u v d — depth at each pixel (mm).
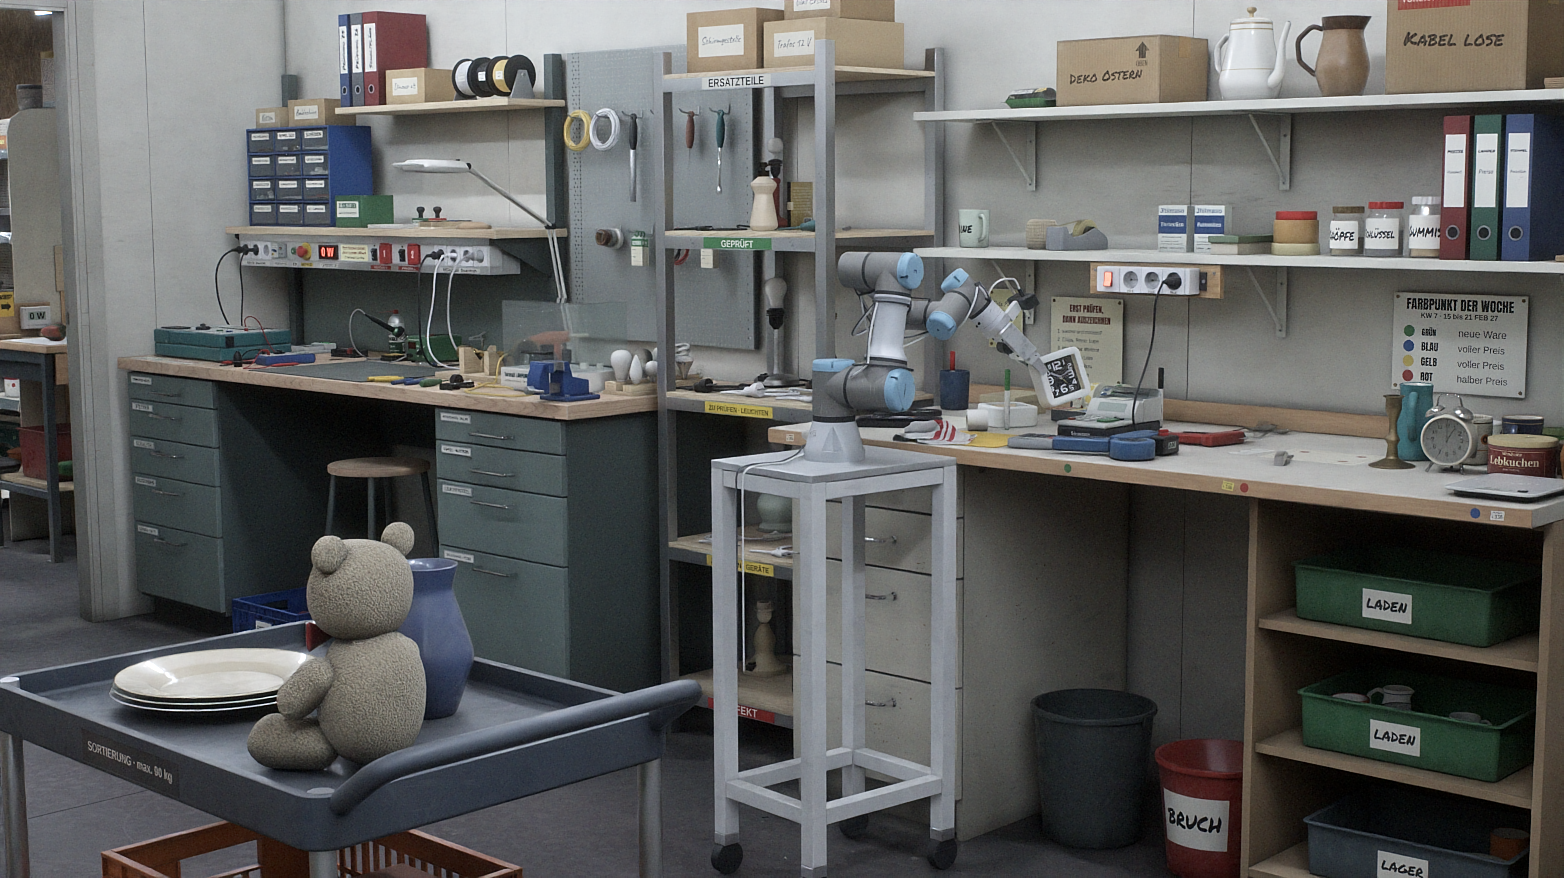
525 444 5275
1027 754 4610
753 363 5676
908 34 5181
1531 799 3553
